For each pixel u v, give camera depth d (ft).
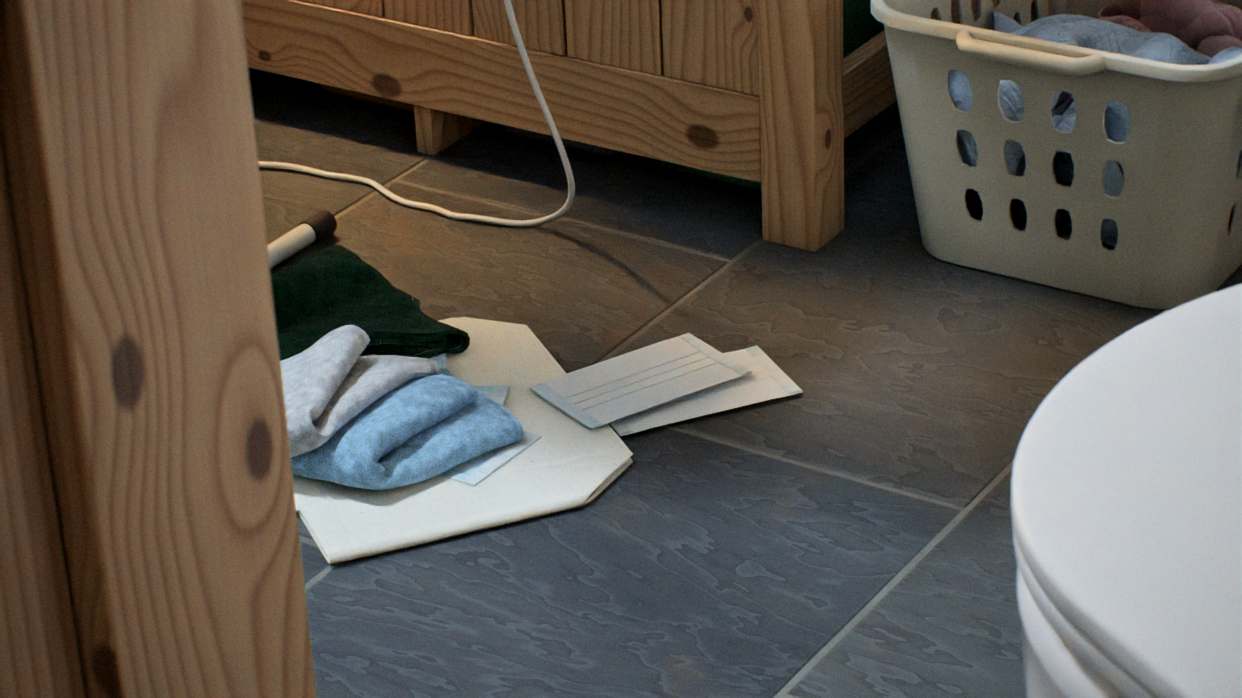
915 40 8.853
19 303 4.000
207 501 4.324
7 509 4.077
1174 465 4.280
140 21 3.963
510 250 9.477
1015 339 8.785
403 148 10.229
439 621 7.571
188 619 4.354
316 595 7.709
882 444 8.268
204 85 4.100
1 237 3.941
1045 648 4.140
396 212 9.772
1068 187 8.828
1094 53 8.494
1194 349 4.589
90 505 4.125
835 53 9.164
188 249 4.155
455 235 9.595
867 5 9.870
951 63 8.824
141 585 4.246
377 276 9.025
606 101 9.579
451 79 9.912
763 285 9.175
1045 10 9.929
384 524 7.950
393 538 7.881
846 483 8.093
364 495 8.092
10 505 4.080
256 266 4.289
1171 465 4.281
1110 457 4.309
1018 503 4.210
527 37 9.660
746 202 9.714
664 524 7.943
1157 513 4.165
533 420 8.422
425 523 7.942
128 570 4.214
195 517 4.310
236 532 4.399
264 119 10.511
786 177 9.289
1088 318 8.882
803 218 9.320
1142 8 9.728
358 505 8.046
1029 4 9.824
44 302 3.998
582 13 9.491
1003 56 8.565
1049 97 8.691
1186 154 8.560
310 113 10.540
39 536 4.144
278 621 4.537
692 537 7.878
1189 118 8.486
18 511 4.096
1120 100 8.557
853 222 9.545
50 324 4.010
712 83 9.317
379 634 7.531
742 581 7.675
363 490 8.117
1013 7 9.729
